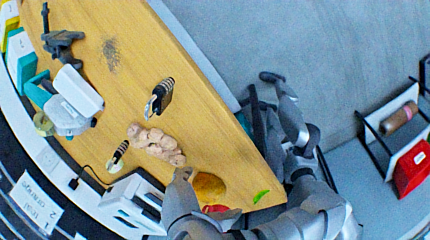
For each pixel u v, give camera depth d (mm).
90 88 292
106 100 328
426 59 495
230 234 163
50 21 217
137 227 424
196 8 924
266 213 1363
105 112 349
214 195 356
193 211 174
